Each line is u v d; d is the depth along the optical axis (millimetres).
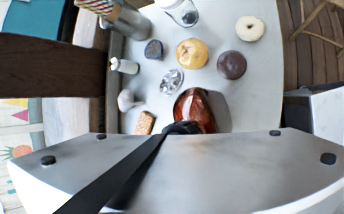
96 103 374
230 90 274
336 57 608
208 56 294
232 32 265
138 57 388
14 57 173
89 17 359
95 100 370
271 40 227
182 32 321
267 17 226
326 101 211
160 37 351
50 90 261
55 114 3034
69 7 2781
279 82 226
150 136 75
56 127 3048
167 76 335
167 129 102
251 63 251
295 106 615
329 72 664
